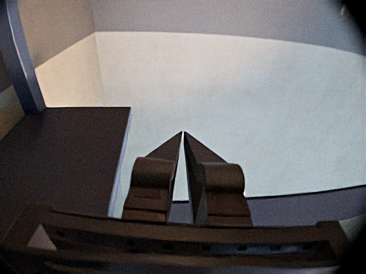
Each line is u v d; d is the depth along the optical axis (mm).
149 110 995
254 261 52
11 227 68
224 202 85
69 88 538
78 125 296
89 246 88
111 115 323
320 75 920
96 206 185
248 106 1015
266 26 772
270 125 1103
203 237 71
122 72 865
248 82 930
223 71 890
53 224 72
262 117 1065
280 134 1151
